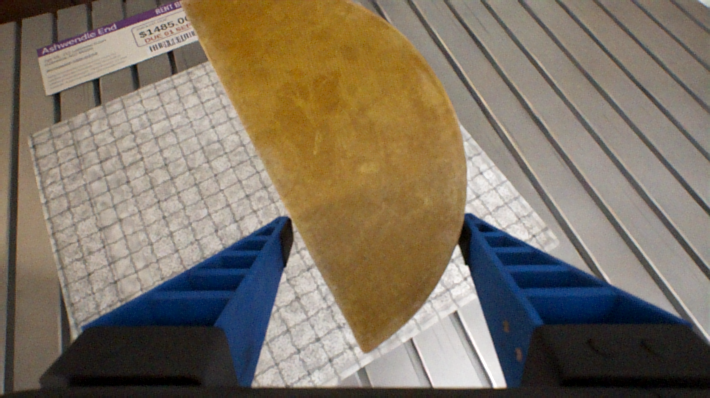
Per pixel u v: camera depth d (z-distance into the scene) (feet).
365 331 0.377
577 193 1.240
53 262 1.172
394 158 0.401
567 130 1.352
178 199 1.246
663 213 1.206
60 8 2.016
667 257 1.138
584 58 1.506
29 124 1.417
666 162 1.299
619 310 0.277
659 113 1.377
